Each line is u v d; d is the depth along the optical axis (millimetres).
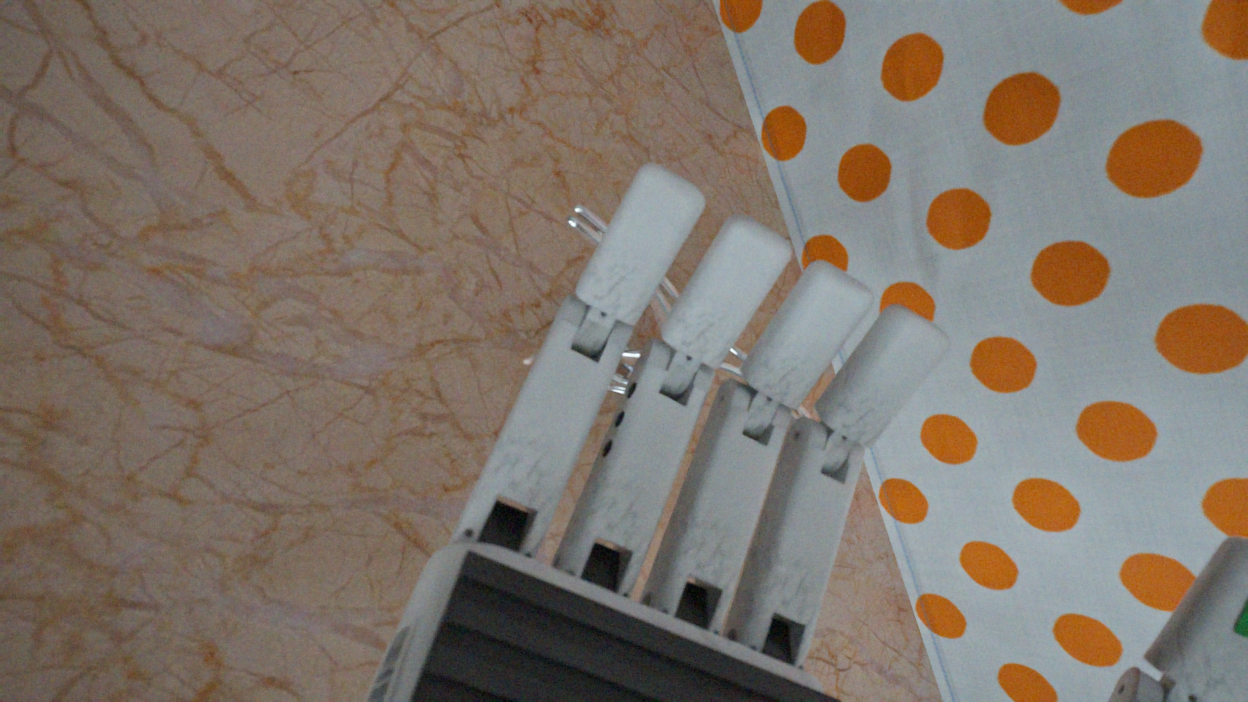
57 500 136
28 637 130
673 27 291
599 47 259
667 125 278
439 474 189
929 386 295
